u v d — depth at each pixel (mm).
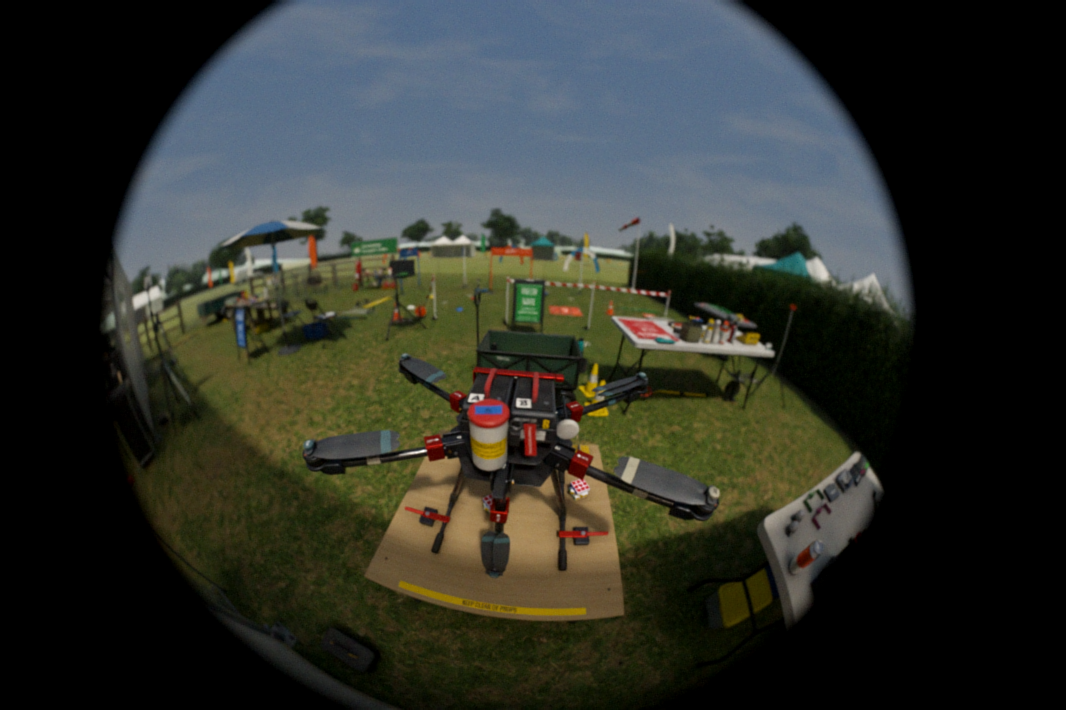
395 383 2427
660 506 1085
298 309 5493
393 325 4251
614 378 2662
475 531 662
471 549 594
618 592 411
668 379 2601
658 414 1989
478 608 396
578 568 520
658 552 808
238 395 1690
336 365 2682
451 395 694
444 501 771
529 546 612
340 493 1099
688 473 1292
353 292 7608
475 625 530
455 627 514
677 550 781
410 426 1829
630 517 1070
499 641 460
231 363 2291
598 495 799
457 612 591
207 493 540
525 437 436
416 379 821
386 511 1068
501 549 438
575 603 402
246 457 1048
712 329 1675
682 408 2037
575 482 814
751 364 2883
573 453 498
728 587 362
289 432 1472
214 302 3943
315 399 1973
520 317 3782
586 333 4086
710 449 1458
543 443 522
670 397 2239
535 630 510
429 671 256
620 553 862
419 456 502
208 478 650
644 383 742
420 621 512
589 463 461
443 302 6055
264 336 3453
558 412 643
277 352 2858
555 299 6766
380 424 1804
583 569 514
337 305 5819
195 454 725
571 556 565
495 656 381
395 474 1356
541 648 418
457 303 5966
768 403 1848
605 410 2084
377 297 6716
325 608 399
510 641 461
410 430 1784
